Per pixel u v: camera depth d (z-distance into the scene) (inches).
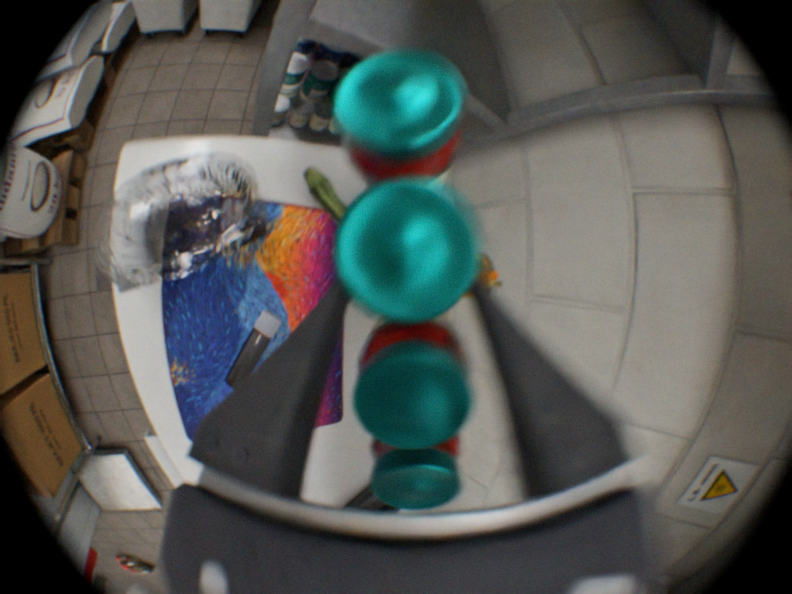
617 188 9.72
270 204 9.92
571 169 12.01
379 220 3.07
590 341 12.58
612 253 10.86
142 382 6.30
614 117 8.29
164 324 7.18
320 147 11.06
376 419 3.67
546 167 13.50
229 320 9.32
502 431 18.97
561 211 13.36
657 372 8.41
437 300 3.22
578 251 12.83
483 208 18.95
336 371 13.25
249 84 27.98
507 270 17.81
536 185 14.50
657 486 6.30
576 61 8.40
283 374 2.17
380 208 3.03
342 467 14.13
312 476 12.64
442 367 3.38
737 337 3.70
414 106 2.71
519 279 17.00
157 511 18.90
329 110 17.31
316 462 12.81
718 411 4.08
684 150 5.13
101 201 15.31
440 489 4.00
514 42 11.43
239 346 9.70
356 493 15.14
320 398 2.46
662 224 7.73
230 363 9.42
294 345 2.52
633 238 9.58
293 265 11.12
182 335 7.80
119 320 5.59
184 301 7.81
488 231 18.81
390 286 3.23
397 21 6.64
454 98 2.62
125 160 4.56
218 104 25.65
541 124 11.87
